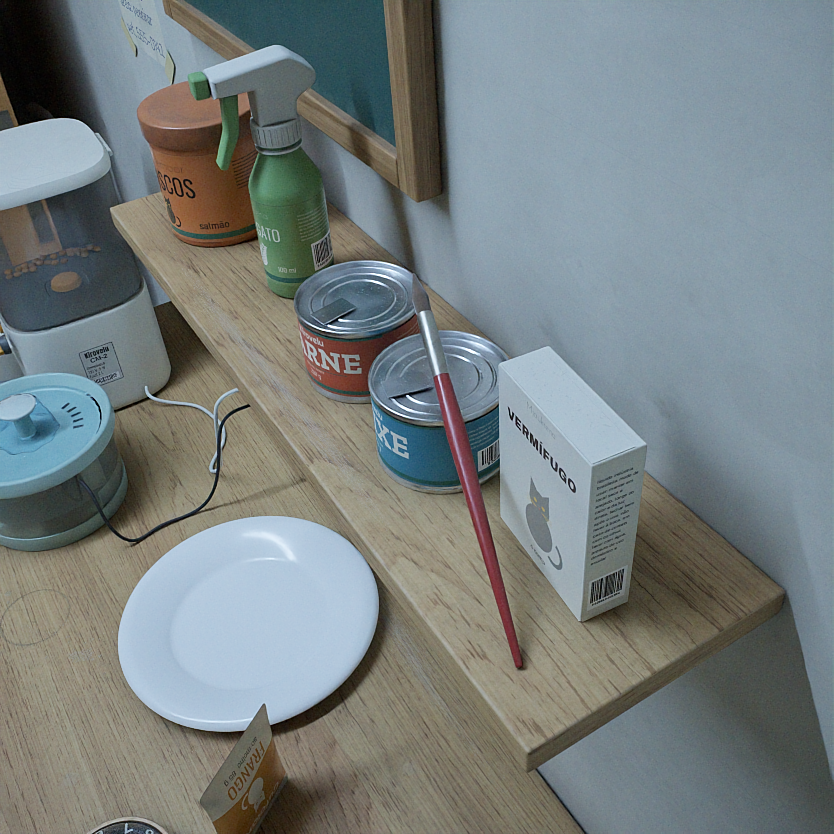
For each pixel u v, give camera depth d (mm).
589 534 395
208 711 886
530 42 449
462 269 601
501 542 474
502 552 469
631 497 393
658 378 465
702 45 358
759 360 398
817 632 434
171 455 1193
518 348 577
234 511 1112
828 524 400
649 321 453
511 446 440
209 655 955
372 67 571
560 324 524
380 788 844
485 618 440
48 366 1182
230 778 744
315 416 556
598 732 700
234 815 759
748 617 433
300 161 599
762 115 346
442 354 473
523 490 444
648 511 483
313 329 536
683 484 481
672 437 474
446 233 600
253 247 705
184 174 671
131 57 1131
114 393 1244
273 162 593
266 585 1018
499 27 466
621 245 449
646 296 448
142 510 1123
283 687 909
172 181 679
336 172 718
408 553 472
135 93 1185
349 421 550
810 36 316
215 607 1000
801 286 362
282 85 566
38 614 1016
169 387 1297
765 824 542
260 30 704
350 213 726
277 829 822
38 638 992
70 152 1102
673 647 421
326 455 530
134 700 928
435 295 642
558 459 396
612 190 439
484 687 412
